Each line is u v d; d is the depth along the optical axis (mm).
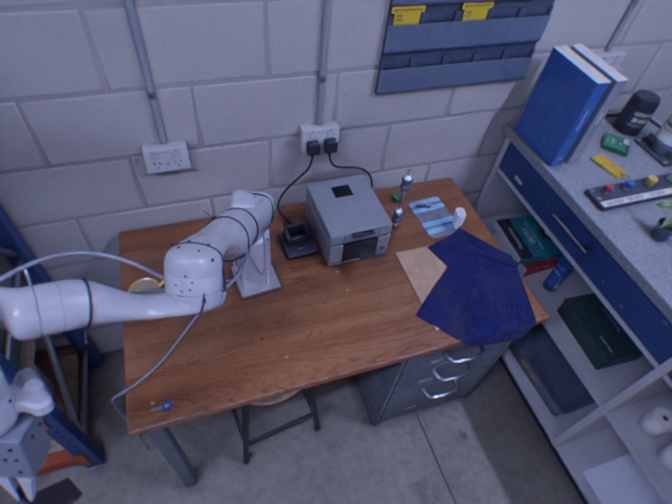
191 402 1120
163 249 1412
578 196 1401
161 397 1122
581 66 1308
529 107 1518
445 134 1589
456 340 1295
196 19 1050
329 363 1217
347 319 1308
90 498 1603
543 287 1777
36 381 678
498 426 1891
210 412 1120
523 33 1345
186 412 1104
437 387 1682
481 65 1386
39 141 1152
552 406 1793
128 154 1259
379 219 1378
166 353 1196
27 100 1070
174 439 1338
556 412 1780
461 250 1495
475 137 1649
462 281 1419
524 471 1786
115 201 1367
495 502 1706
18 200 1261
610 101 1329
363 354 1242
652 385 1329
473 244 1534
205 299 716
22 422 658
